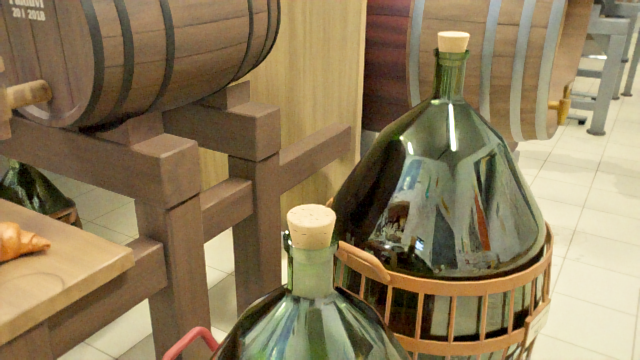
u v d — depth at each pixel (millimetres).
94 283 748
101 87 740
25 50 796
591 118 2650
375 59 1338
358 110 1341
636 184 1948
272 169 1076
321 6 1291
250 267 1130
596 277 1415
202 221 941
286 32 1365
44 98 794
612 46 2280
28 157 988
